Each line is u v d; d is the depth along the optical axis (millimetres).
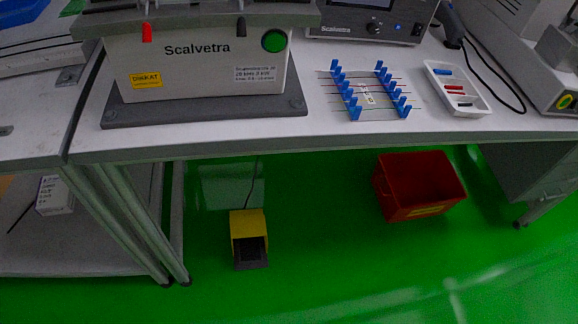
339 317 1117
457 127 541
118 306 1016
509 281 1272
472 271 1288
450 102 543
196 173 1417
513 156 1037
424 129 522
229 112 464
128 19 324
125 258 925
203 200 1339
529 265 1334
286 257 1238
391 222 1387
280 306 1117
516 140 649
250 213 1251
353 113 491
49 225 935
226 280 1148
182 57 404
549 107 590
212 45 398
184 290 1099
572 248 1426
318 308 1129
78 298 998
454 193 1394
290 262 1227
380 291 1196
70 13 642
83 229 954
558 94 554
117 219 664
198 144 444
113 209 633
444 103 574
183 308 1059
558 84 548
